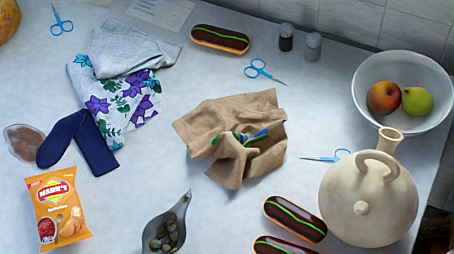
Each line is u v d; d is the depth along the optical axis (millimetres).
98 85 1791
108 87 1788
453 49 1748
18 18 1888
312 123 1737
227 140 1631
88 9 1931
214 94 1786
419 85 1752
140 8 1926
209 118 1731
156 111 1759
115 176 1683
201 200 1646
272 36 1868
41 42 1882
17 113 1777
